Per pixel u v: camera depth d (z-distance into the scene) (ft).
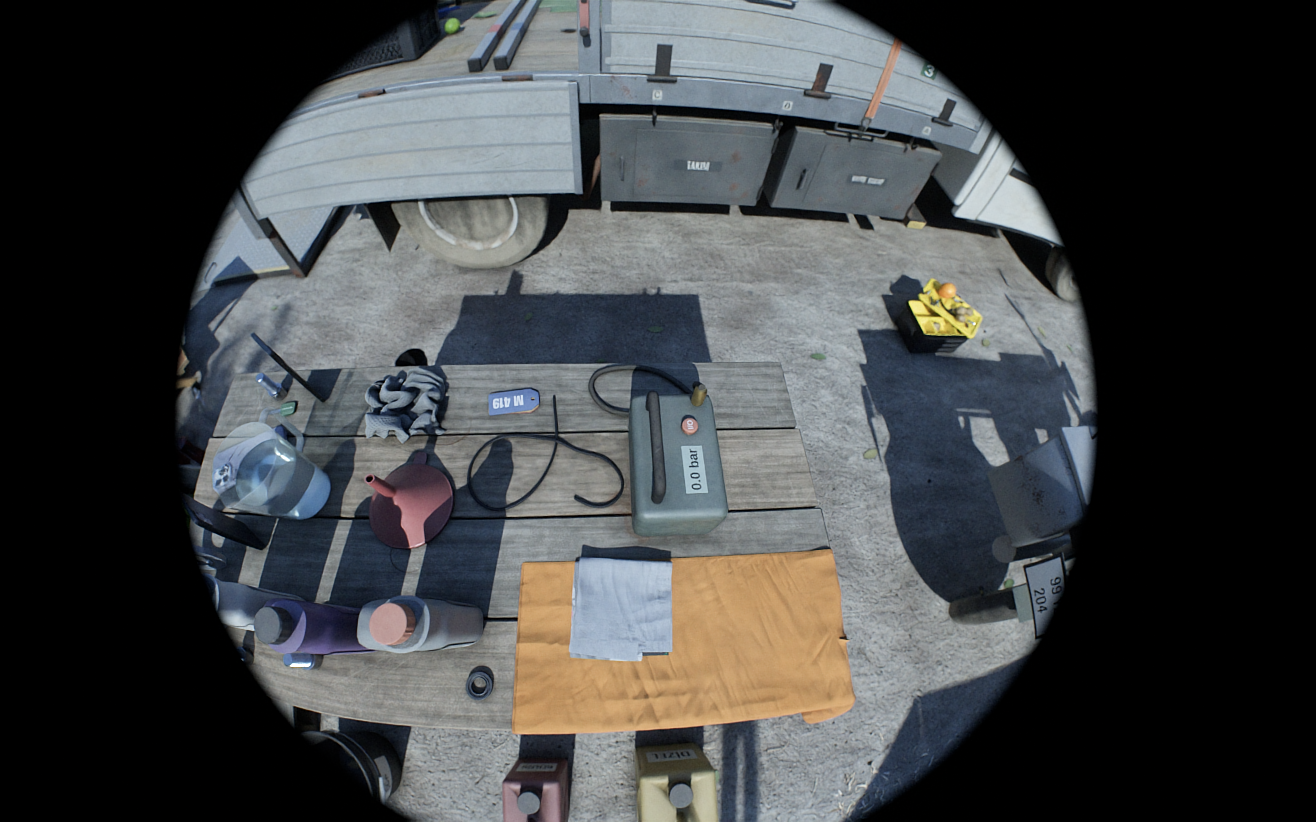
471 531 2.016
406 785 3.277
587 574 1.900
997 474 3.469
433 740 3.525
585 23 3.415
